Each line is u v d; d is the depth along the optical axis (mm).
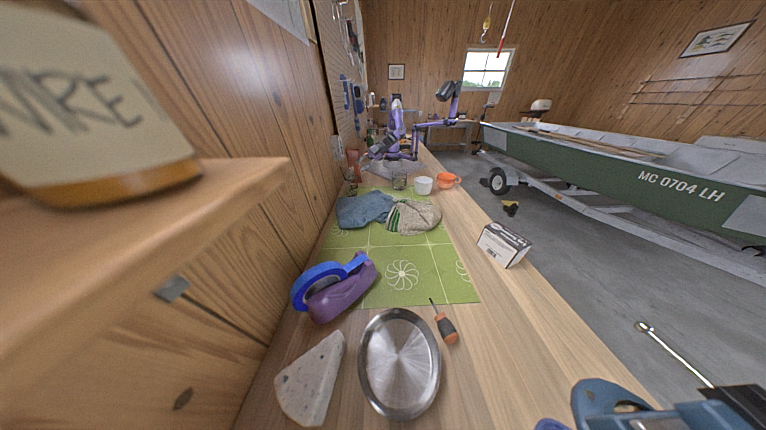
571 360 303
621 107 3469
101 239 73
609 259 1537
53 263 62
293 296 298
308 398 224
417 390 266
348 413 254
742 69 2296
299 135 475
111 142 85
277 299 357
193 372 201
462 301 390
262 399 266
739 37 2300
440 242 551
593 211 1528
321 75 668
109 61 83
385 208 658
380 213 637
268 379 286
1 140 67
